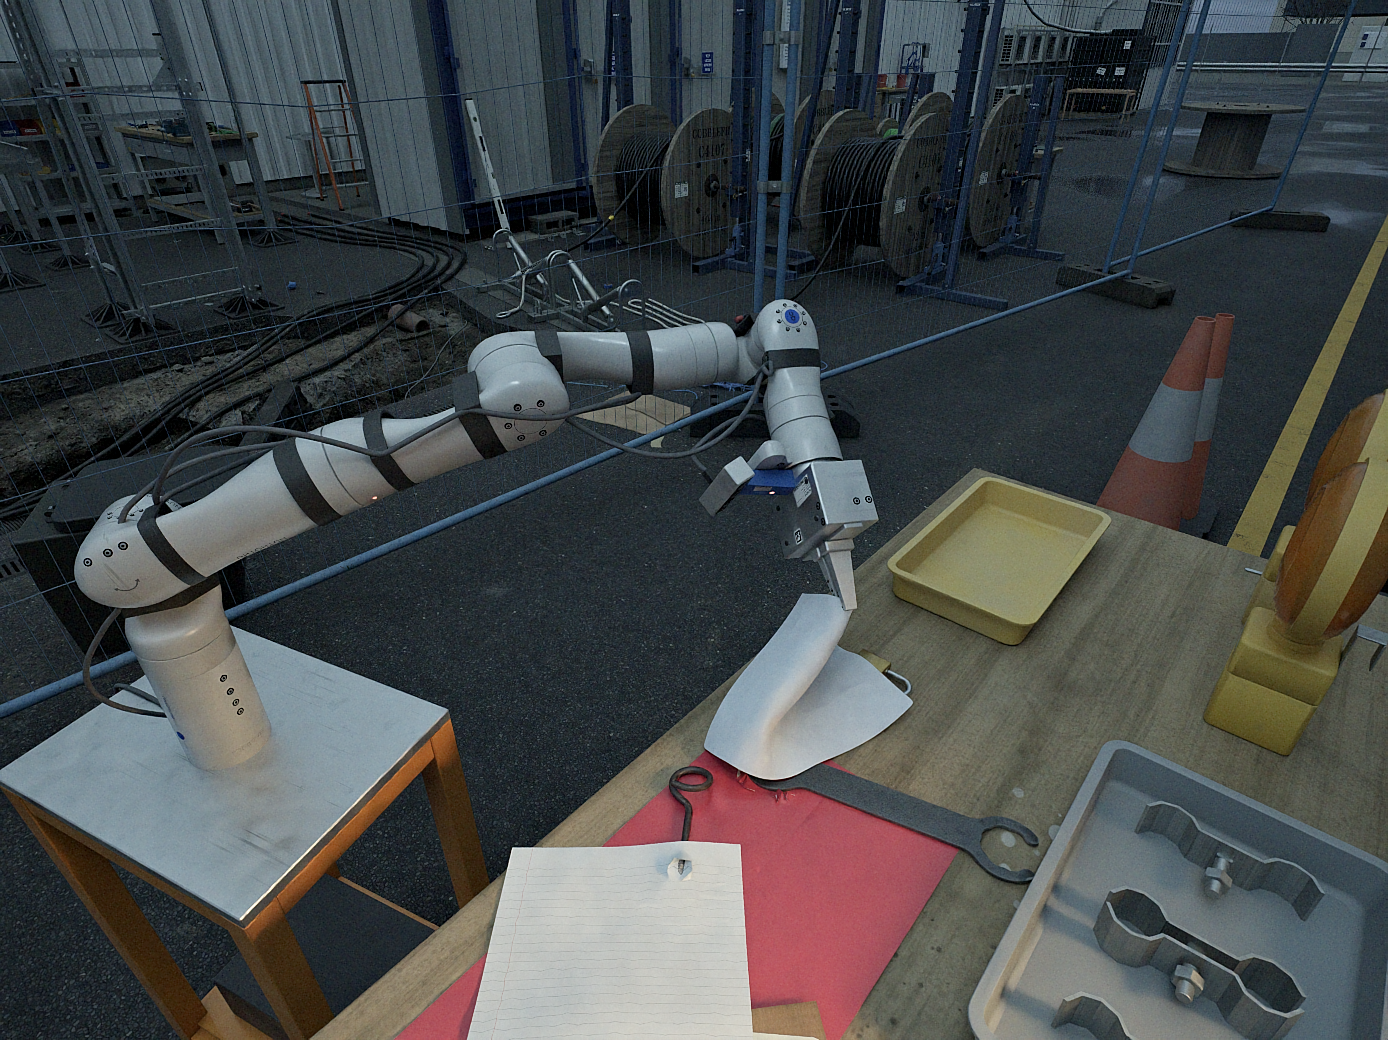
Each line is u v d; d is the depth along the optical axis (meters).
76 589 2.116
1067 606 1.032
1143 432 2.395
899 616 1.016
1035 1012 0.597
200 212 7.127
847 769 0.803
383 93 6.860
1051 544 1.153
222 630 0.856
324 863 0.844
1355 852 0.661
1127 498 2.462
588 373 0.865
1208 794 0.724
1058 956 0.633
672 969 0.622
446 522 2.550
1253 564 1.112
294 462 0.755
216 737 0.884
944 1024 0.594
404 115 6.757
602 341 0.845
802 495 0.828
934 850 0.720
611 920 0.662
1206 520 2.816
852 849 0.721
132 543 0.736
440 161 6.677
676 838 0.732
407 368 5.115
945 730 0.847
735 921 0.662
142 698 1.008
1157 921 0.630
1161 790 0.752
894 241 5.385
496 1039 0.578
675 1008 0.590
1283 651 0.779
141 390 4.521
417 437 0.752
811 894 0.683
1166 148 4.893
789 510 0.860
